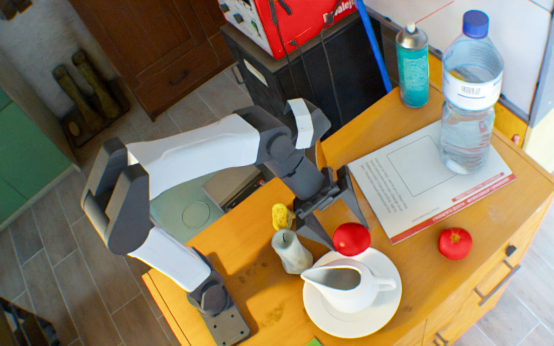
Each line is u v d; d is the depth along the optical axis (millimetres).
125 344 1909
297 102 749
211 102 2545
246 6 1481
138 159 565
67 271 2188
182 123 2516
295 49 1637
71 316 2044
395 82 2316
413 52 897
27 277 2230
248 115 697
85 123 2733
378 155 997
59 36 2454
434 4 1245
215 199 1289
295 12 1503
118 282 2086
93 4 1899
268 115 700
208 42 2446
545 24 919
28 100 2282
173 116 2563
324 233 810
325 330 809
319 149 923
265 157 697
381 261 854
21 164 2221
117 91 2808
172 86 2472
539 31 952
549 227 1725
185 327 897
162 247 669
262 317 873
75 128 2670
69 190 2475
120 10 2004
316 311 834
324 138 2026
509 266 948
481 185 899
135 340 1910
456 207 889
